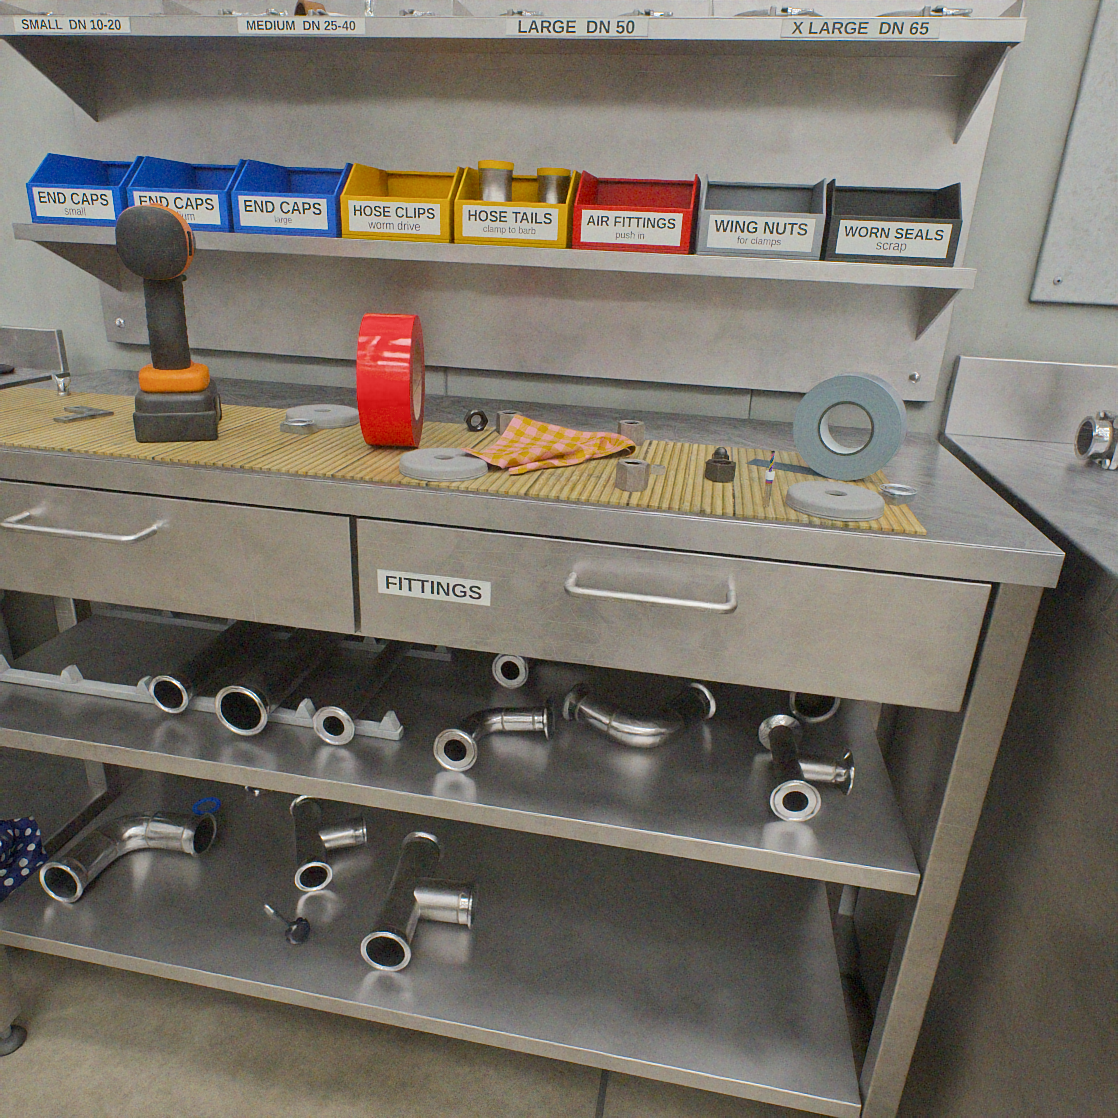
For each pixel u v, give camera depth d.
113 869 1.175
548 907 1.145
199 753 0.912
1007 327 1.032
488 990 1.013
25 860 1.242
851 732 1.012
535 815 0.842
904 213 0.976
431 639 0.781
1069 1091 0.608
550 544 0.724
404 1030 1.221
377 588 0.773
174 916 1.100
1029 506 0.772
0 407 0.952
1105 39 0.905
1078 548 0.665
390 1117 1.100
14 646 1.521
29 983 1.268
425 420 1.004
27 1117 1.079
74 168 1.083
